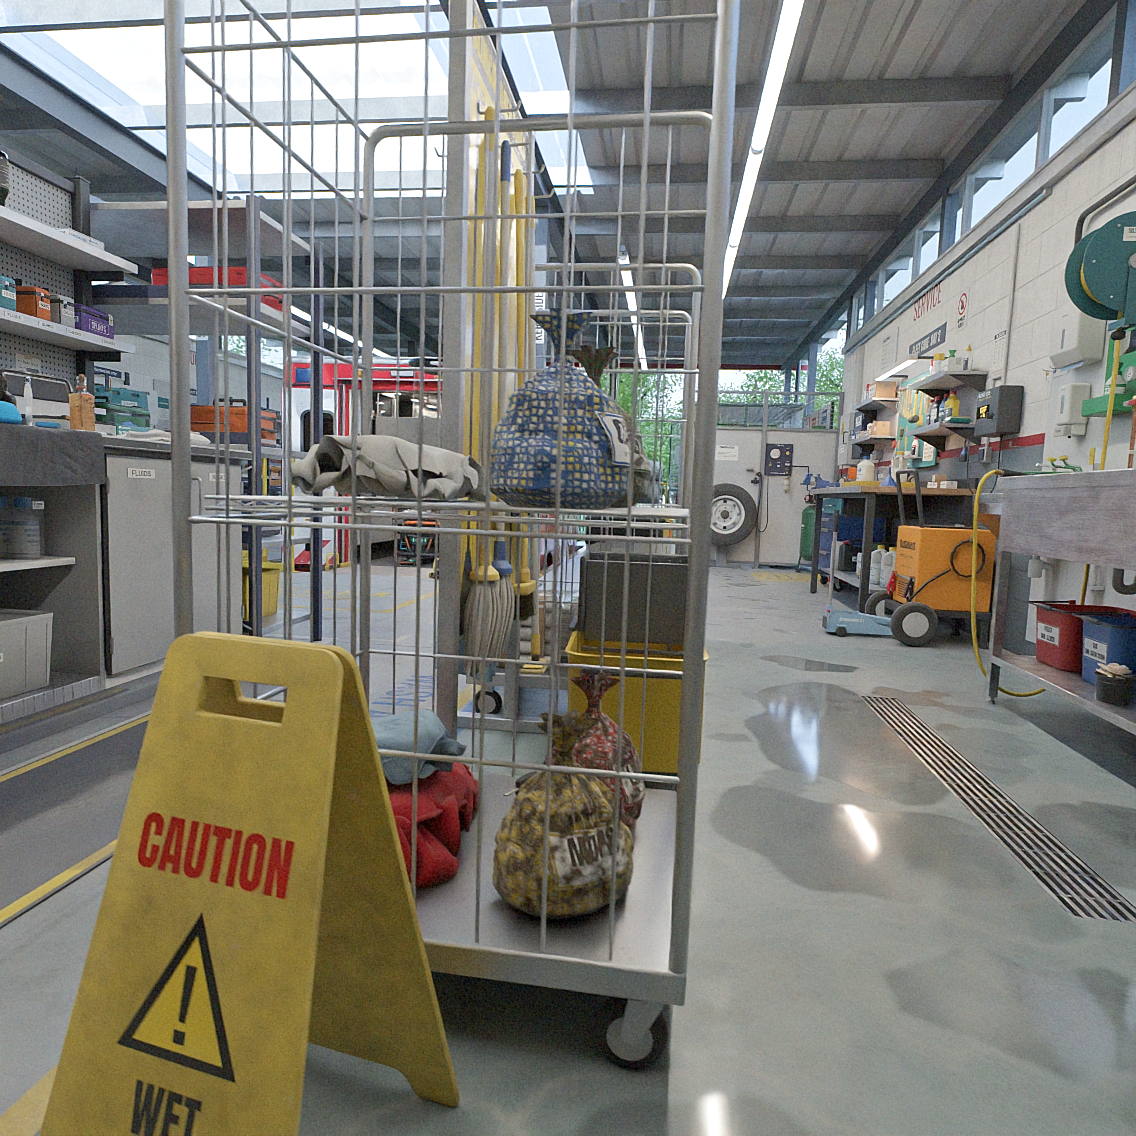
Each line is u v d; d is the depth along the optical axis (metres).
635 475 1.235
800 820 1.788
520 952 0.968
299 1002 0.643
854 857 1.610
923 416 5.541
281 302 3.384
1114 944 1.318
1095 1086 0.989
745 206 5.565
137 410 3.554
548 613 2.511
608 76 4.685
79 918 1.284
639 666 1.704
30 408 1.998
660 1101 0.939
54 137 5.803
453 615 1.631
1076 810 1.909
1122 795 2.023
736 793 1.939
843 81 4.639
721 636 4.186
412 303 10.559
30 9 4.128
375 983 0.877
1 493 2.305
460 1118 0.902
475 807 1.325
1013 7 3.920
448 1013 1.083
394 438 1.136
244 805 0.695
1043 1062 1.029
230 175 6.369
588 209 6.867
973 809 1.912
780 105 4.700
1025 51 4.299
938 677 3.361
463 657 1.556
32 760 1.988
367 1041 0.922
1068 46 3.781
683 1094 0.951
